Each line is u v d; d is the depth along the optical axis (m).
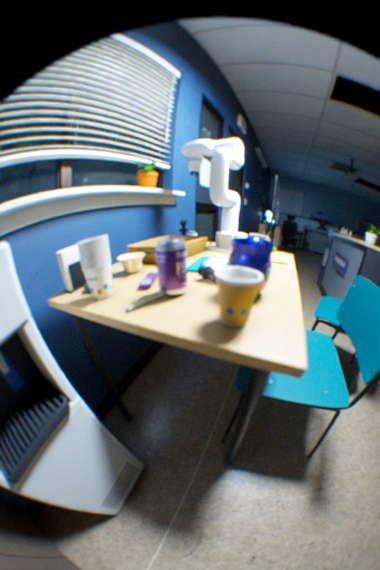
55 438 0.248
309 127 1.298
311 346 0.737
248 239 0.393
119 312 0.332
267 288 0.460
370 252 1.123
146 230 0.853
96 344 0.750
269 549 0.394
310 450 0.775
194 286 0.442
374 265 1.167
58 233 0.408
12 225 0.222
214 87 0.545
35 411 0.254
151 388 1.058
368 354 0.456
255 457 0.763
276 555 0.365
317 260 4.804
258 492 0.622
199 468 0.711
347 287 1.529
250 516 0.531
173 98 0.427
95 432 0.375
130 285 0.445
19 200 0.184
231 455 0.649
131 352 1.031
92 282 0.337
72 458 0.290
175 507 0.550
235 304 0.274
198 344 0.278
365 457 0.685
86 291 0.402
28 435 0.206
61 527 0.303
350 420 0.895
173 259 0.330
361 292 0.560
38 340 0.214
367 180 2.443
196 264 0.575
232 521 0.514
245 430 0.484
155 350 1.292
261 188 3.645
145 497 0.565
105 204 0.532
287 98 0.740
